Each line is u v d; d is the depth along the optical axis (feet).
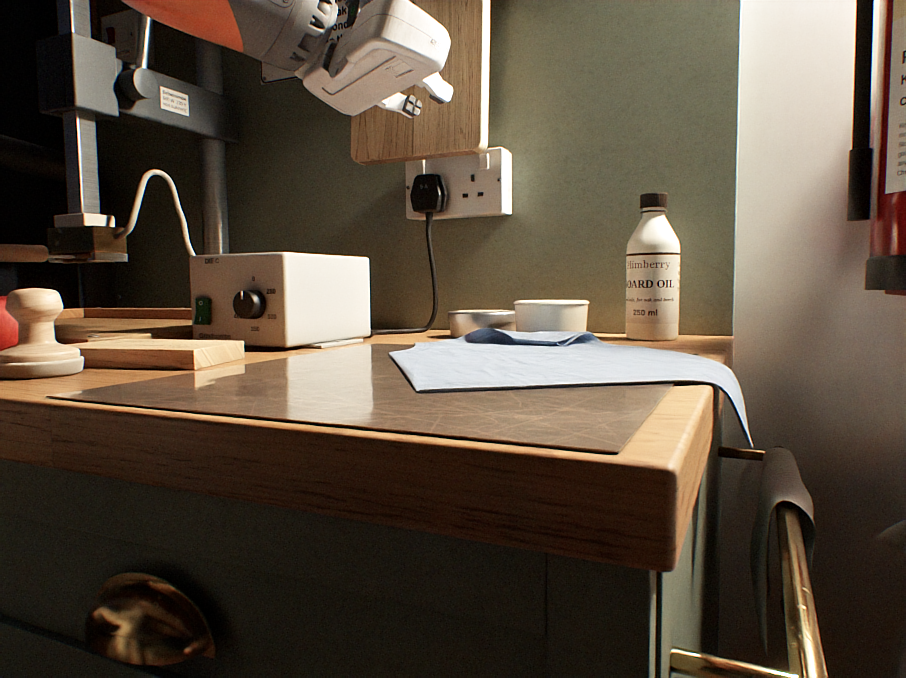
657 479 0.760
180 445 1.089
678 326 2.685
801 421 2.589
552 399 1.175
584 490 0.798
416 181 2.907
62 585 1.445
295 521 1.115
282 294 2.137
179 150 3.787
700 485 1.570
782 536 1.513
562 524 0.814
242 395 1.255
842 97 2.448
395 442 0.911
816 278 2.529
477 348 2.067
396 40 1.918
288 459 0.993
